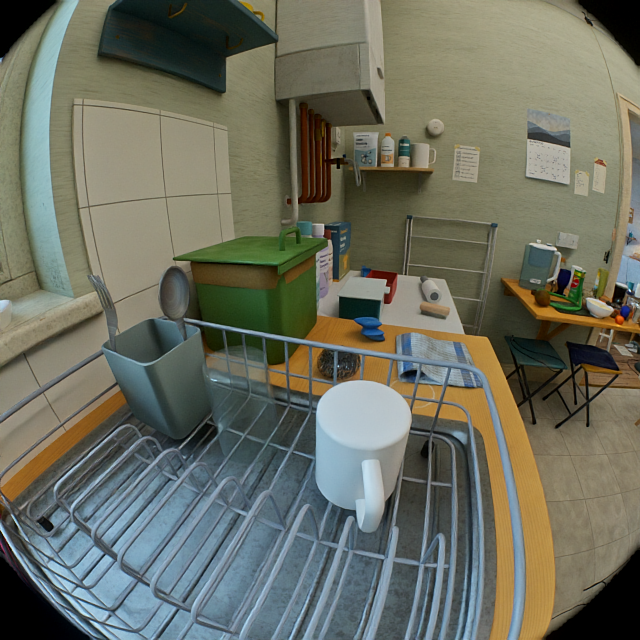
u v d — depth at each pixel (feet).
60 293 1.030
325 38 1.894
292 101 2.303
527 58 2.979
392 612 0.430
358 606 0.459
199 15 0.908
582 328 4.538
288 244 1.582
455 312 2.571
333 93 2.153
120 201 1.107
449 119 4.113
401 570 0.546
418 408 1.142
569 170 3.584
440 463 0.887
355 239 5.666
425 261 5.343
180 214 1.512
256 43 1.332
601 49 1.817
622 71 1.769
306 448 0.992
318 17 1.803
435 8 3.134
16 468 0.606
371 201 5.243
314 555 0.609
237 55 1.635
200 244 1.728
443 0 2.974
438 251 5.174
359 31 1.779
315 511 0.747
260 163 2.302
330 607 0.460
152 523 0.646
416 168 4.296
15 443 0.635
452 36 3.341
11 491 0.507
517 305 4.971
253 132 2.102
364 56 1.883
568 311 3.267
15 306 0.897
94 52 0.682
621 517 1.708
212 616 0.406
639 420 3.151
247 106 1.938
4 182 0.786
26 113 0.701
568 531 2.088
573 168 3.543
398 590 0.490
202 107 1.491
